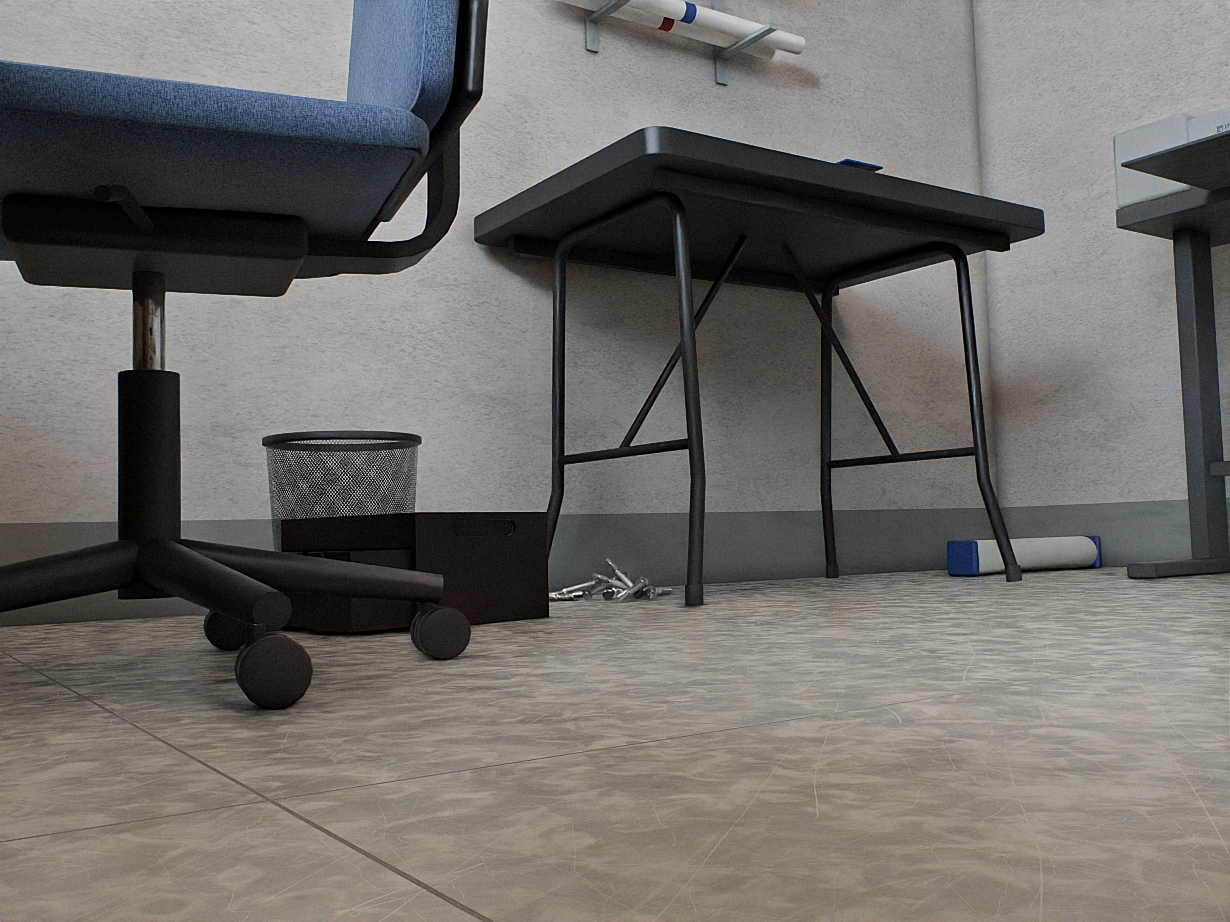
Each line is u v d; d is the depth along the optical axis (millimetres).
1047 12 3041
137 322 1017
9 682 1004
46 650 1321
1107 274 2888
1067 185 2985
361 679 951
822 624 1370
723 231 2226
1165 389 2759
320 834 447
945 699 748
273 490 1844
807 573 2736
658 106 2577
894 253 2445
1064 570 2724
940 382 3053
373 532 1510
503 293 2318
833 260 2492
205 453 1966
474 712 751
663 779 529
